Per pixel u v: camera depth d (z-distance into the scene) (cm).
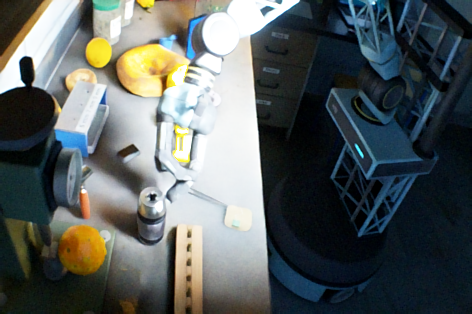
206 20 72.1
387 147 126.5
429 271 200.7
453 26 109.2
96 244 62.9
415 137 130.1
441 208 237.4
